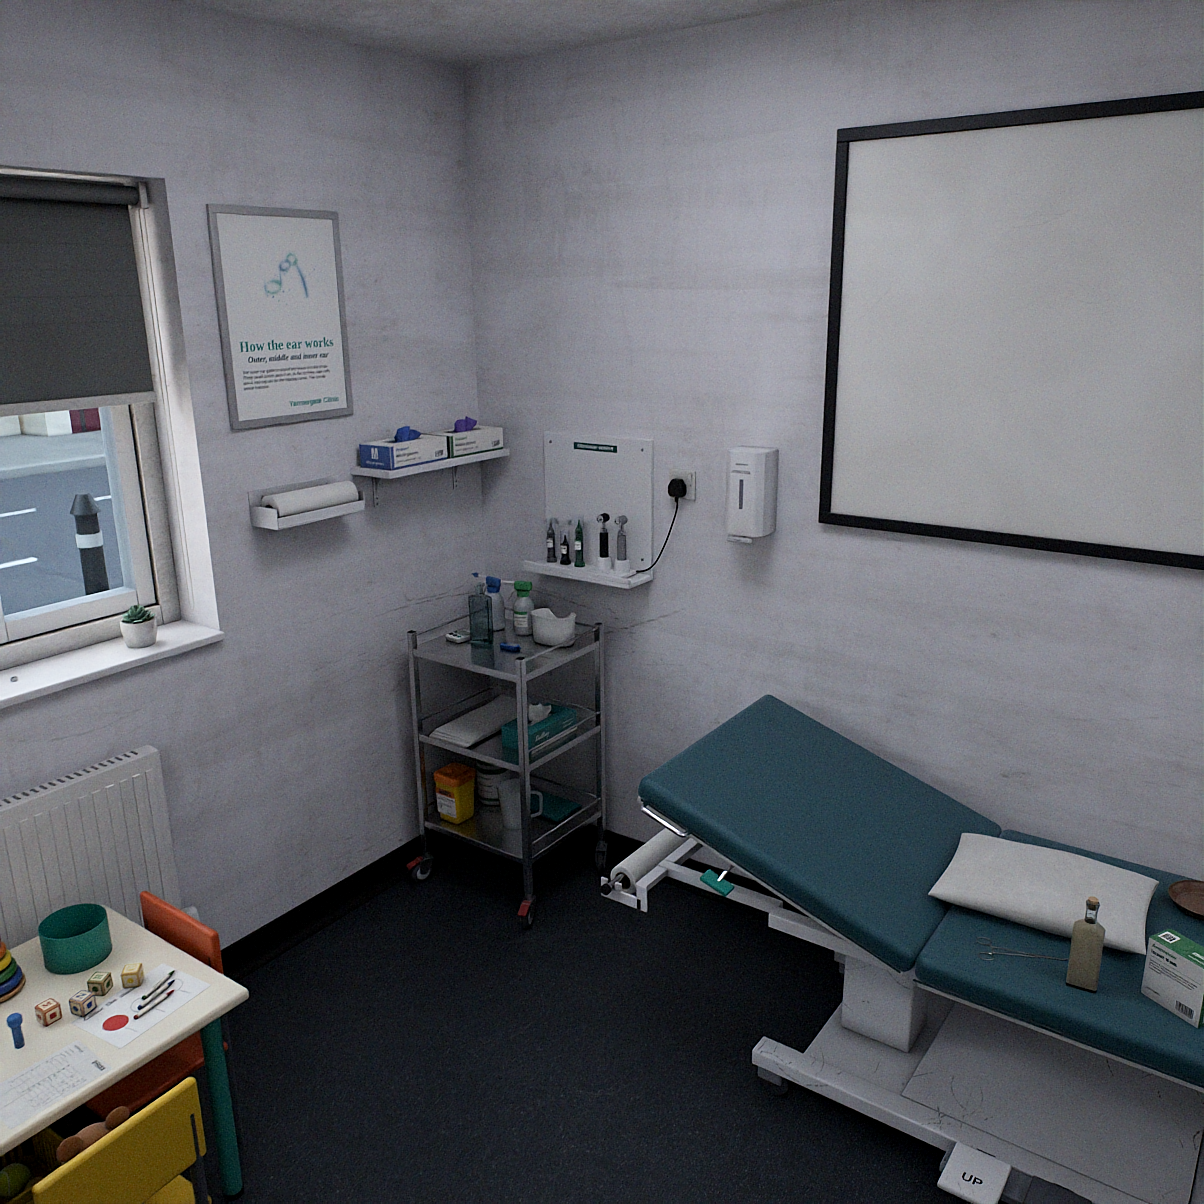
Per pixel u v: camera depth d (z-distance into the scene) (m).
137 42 2.305
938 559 2.607
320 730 3.046
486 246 3.208
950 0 2.295
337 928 3.137
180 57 2.390
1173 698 2.364
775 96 2.572
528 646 3.166
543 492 3.306
